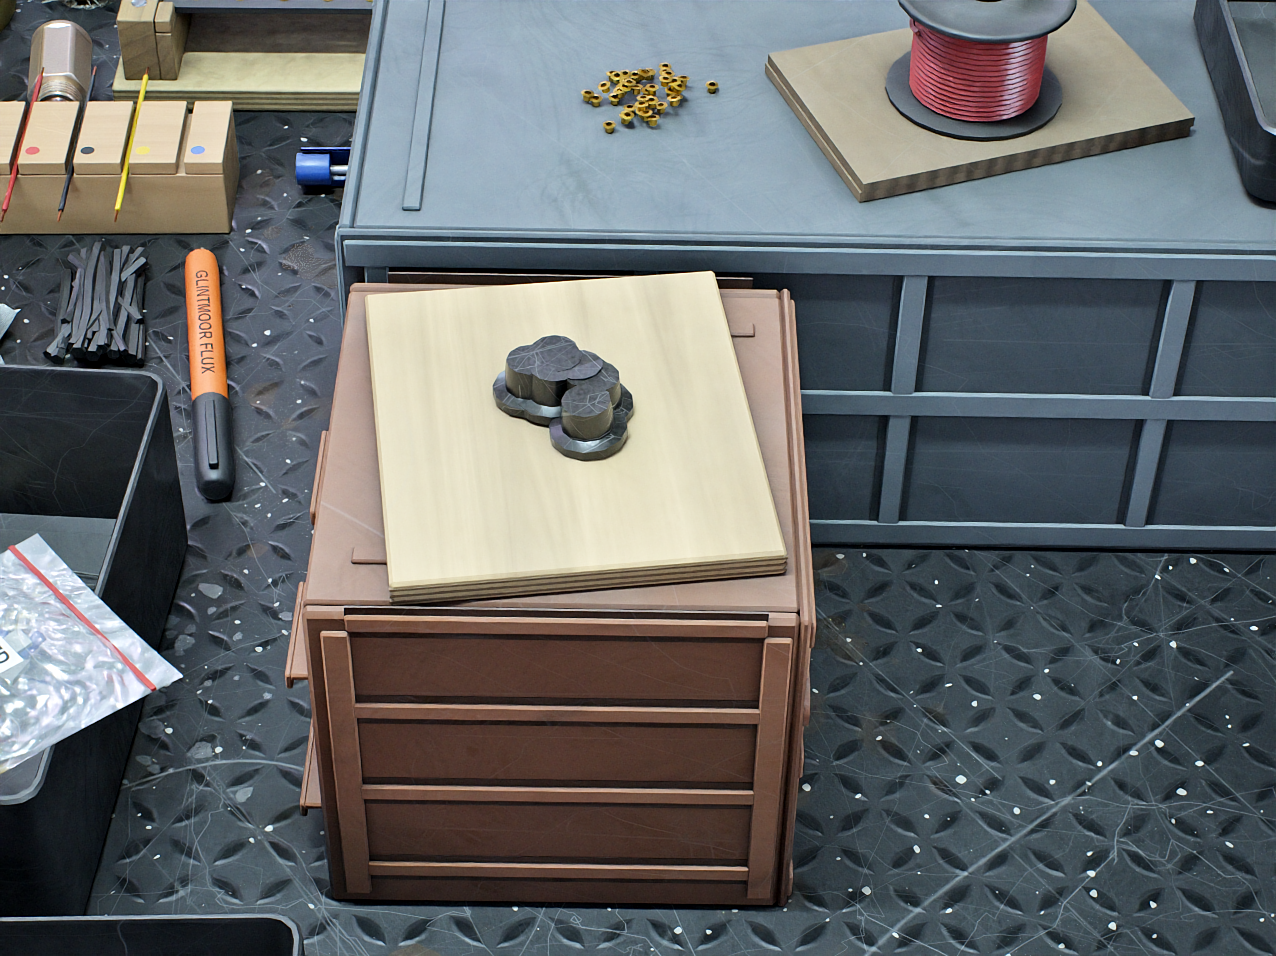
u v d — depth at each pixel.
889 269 0.798
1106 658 0.843
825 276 0.802
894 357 0.823
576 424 0.708
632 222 0.797
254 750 0.805
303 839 0.778
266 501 0.894
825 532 0.876
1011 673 0.837
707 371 0.743
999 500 0.867
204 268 0.974
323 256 1.004
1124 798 0.797
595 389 0.714
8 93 1.088
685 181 0.815
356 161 0.820
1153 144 0.836
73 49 1.071
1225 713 0.825
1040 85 0.834
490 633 0.679
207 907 0.758
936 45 0.814
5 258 0.999
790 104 0.847
